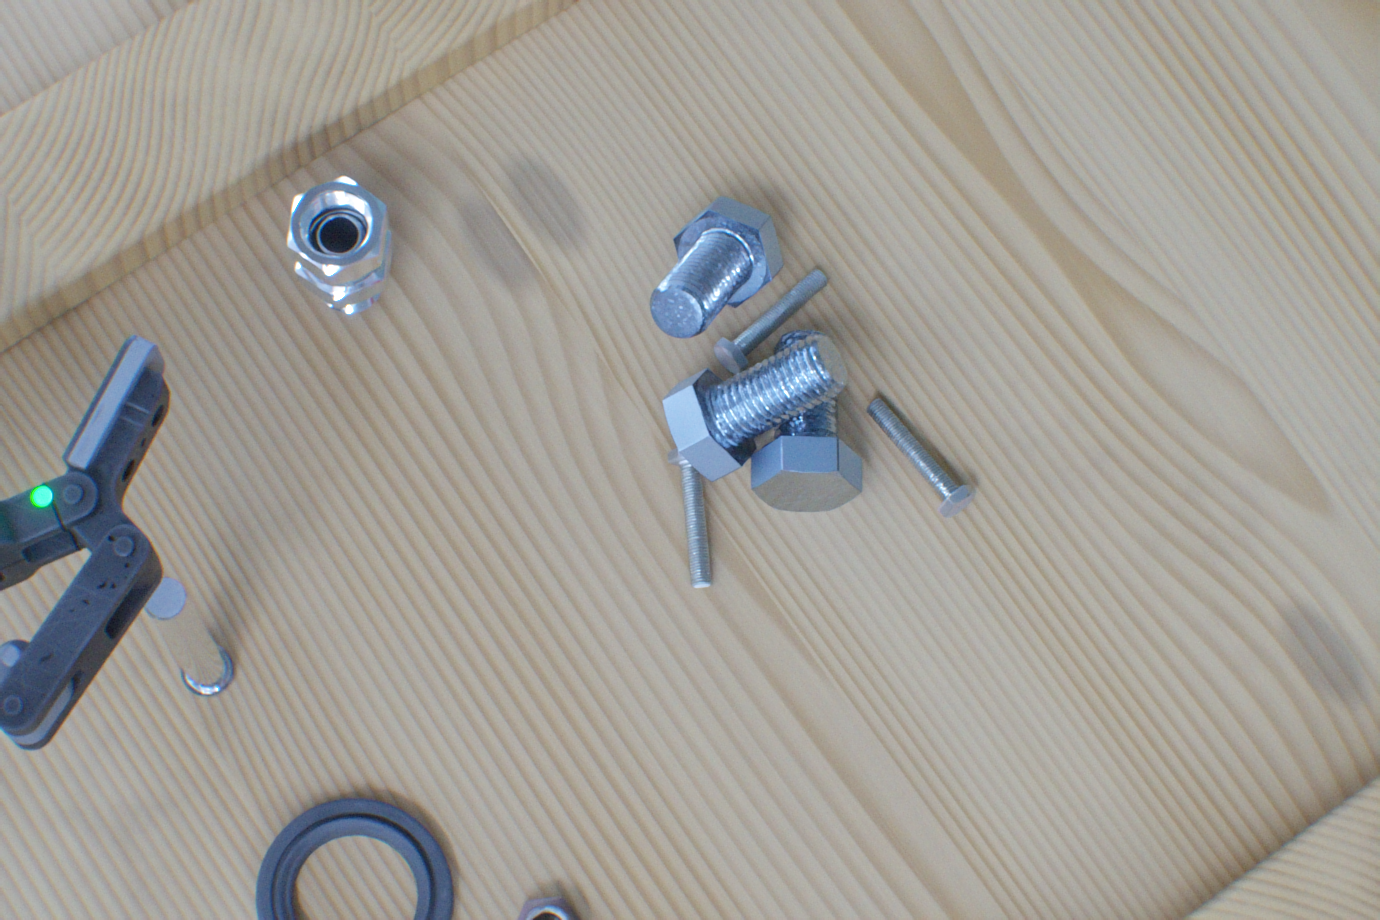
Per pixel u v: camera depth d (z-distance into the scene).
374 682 0.820
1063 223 0.871
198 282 0.855
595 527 0.836
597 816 0.810
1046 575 0.837
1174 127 0.882
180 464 0.838
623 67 0.882
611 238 0.864
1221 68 0.889
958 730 0.821
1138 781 0.818
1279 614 0.835
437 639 0.824
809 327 0.858
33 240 0.834
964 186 0.874
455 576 0.830
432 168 0.869
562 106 0.877
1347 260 0.871
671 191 0.870
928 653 0.828
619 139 0.874
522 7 0.865
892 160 0.876
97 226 0.836
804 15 0.890
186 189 0.841
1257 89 0.888
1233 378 0.858
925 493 0.843
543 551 0.833
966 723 0.822
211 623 0.823
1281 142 0.882
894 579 0.835
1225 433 0.852
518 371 0.850
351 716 0.816
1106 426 0.851
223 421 0.842
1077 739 0.822
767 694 0.823
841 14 0.890
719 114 0.878
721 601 0.831
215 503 0.834
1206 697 0.827
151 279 0.855
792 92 0.881
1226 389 0.856
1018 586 0.835
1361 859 0.791
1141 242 0.870
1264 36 0.894
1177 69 0.889
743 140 0.876
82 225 0.836
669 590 0.831
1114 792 0.817
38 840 0.802
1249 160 0.880
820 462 0.814
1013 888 0.808
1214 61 0.890
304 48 0.856
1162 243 0.870
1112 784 0.818
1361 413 0.856
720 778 0.815
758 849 0.809
